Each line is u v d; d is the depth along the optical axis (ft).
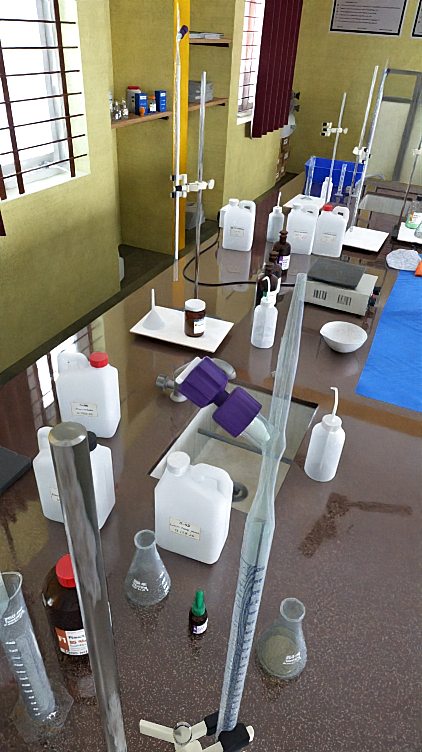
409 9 19.760
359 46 21.056
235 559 3.297
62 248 10.466
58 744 2.405
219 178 17.277
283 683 2.688
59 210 10.055
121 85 13.158
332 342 5.326
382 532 3.543
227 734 1.169
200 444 4.990
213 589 3.113
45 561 3.206
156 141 13.555
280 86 18.640
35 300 10.152
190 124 16.731
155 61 12.486
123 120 11.322
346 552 3.390
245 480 4.840
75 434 0.511
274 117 18.759
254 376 5.035
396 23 20.121
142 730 1.261
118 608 2.978
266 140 19.995
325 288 6.196
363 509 3.705
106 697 0.832
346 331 5.664
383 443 4.317
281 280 6.990
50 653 2.746
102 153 10.793
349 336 5.649
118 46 12.671
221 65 15.398
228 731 1.175
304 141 23.870
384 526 3.587
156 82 12.743
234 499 4.634
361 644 2.883
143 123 13.445
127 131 13.752
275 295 6.075
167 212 14.529
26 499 3.605
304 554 3.359
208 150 16.932
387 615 3.037
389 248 8.290
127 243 15.672
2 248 8.964
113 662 0.789
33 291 10.023
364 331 5.502
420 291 6.945
